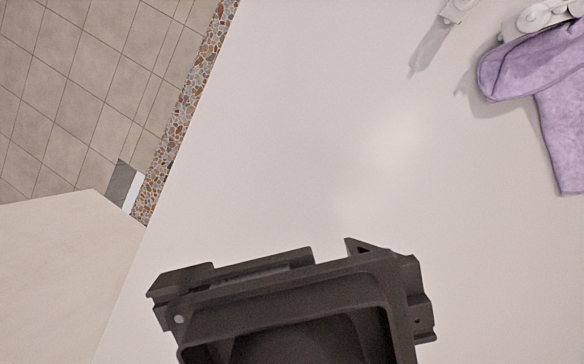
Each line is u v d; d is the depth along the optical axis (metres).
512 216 0.359
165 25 1.450
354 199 0.408
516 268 0.366
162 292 0.139
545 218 0.350
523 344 0.377
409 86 0.368
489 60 0.333
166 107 1.520
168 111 1.520
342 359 0.093
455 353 0.402
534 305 0.367
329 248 0.428
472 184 0.366
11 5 1.691
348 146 0.399
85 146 1.700
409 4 0.355
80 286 1.056
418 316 0.143
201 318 0.115
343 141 0.400
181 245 0.498
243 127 0.436
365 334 0.125
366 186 0.401
